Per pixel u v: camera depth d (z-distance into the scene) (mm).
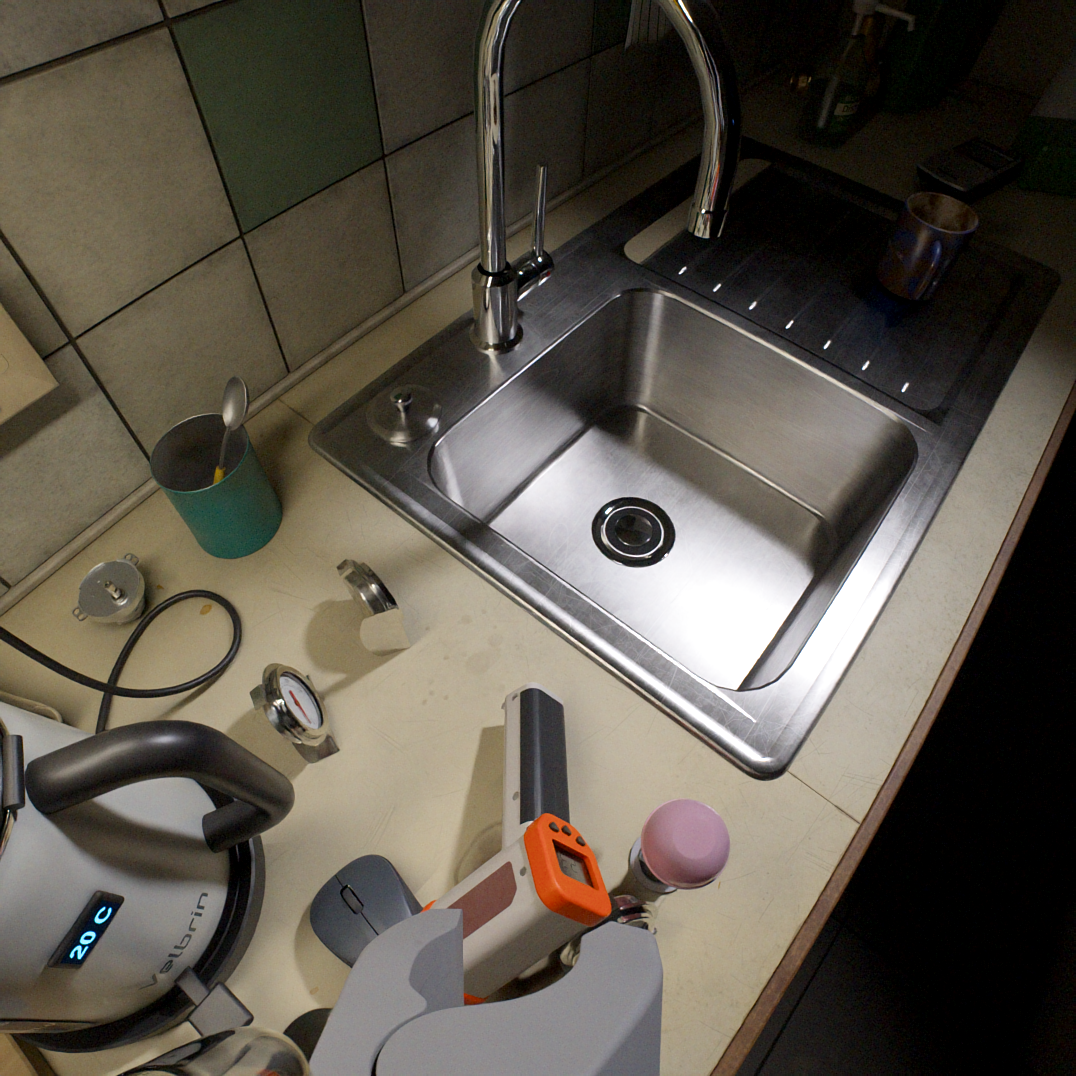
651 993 173
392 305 686
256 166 477
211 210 471
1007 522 563
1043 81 1000
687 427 816
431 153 604
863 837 429
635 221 783
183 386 543
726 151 378
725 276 735
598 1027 156
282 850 425
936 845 1250
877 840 1259
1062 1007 1103
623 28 699
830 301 721
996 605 1530
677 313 719
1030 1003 1107
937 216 699
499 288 598
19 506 480
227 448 535
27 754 257
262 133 465
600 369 772
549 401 721
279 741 464
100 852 279
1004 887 1206
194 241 475
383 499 567
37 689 479
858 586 526
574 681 488
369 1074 138
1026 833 1258
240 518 508
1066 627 1498
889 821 1278
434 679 489
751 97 984
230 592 524
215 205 471
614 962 190
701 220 418
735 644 677
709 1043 368
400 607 519
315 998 380
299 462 591
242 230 503
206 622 511
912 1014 1101
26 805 244
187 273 486
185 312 504
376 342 671
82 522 535
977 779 1317
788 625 682
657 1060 180
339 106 500
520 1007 165
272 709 413
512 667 494
